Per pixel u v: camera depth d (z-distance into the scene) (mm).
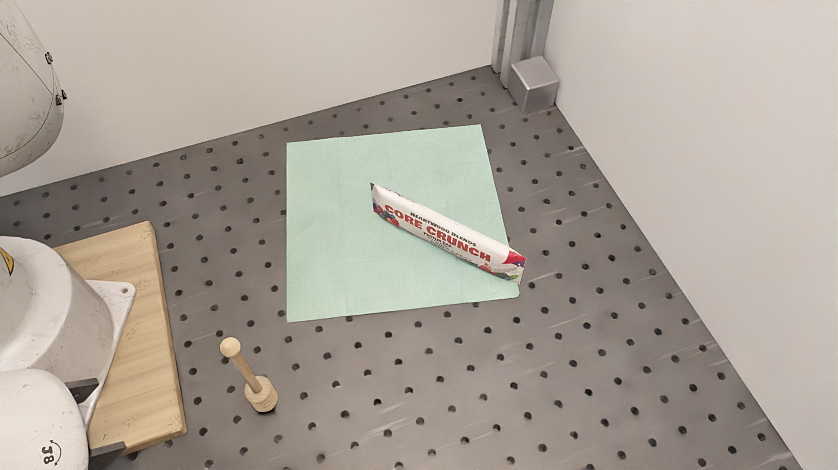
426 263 540
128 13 485
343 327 509
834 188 346
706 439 457
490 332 513
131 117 565
